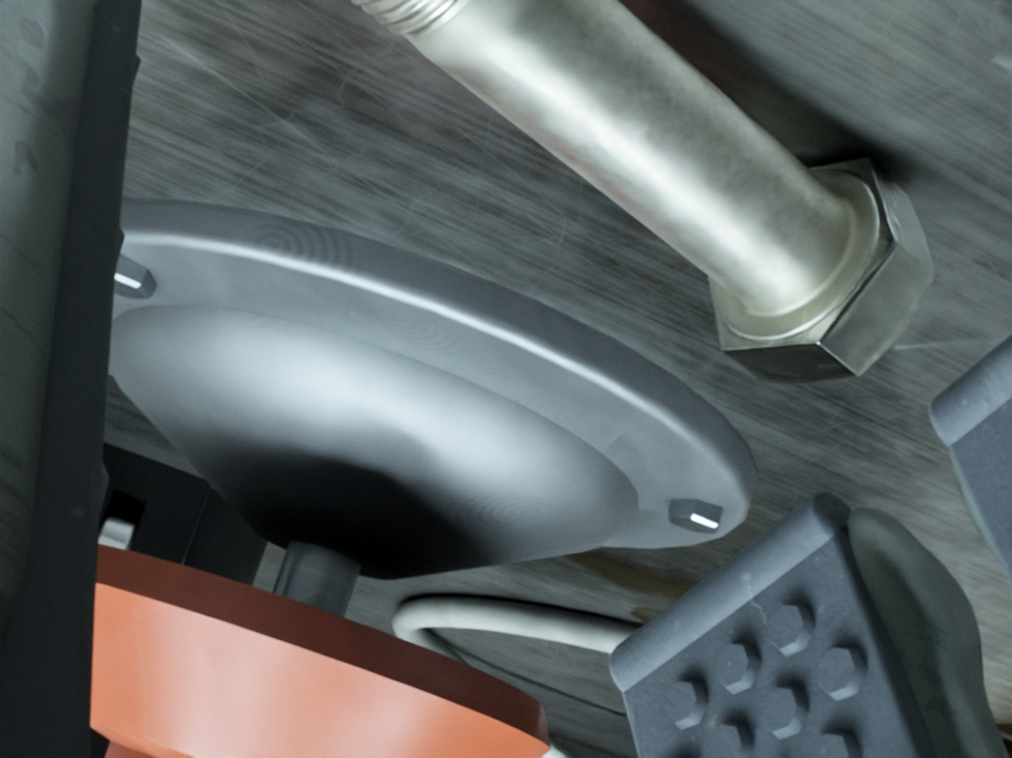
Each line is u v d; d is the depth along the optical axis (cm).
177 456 36.1
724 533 24.7
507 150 15.3
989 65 11.2
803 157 13.6
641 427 20.4
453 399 20.3
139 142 18.0
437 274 18.7
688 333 18.5
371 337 19.9
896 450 20.2
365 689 19.3
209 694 19.4
